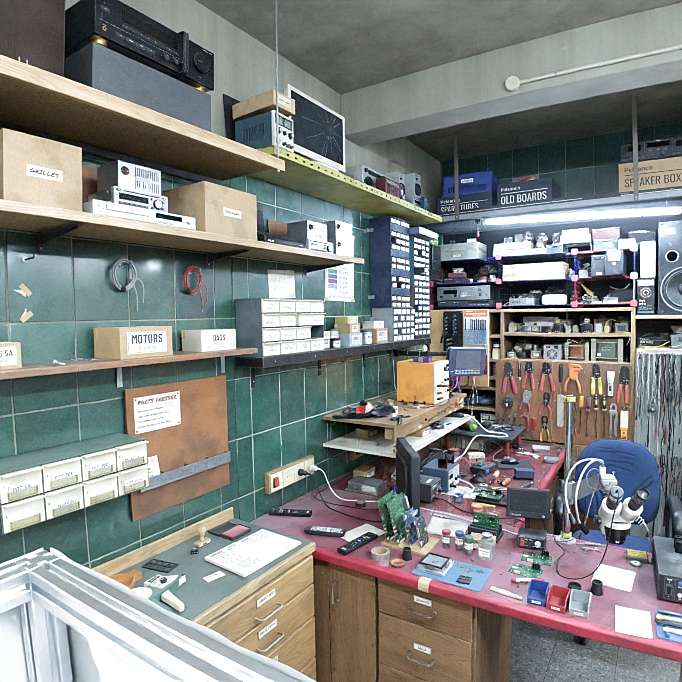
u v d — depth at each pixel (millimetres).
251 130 1966
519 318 3732
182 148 1605
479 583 1655
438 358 3813
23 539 1394
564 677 2198
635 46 1978
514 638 2506
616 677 2173
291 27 2108
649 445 3045
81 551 1546
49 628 586
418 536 1912
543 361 3385
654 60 1944
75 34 1262
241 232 1787
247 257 2184
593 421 3225
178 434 1861
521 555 1848
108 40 1254
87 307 1562
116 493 1473
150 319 1769
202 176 1924
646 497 1499
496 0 1919
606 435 3185
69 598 508
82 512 1551
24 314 1395
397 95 2599
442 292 3816
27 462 1298
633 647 1324
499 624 1905
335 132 2344
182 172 1841
